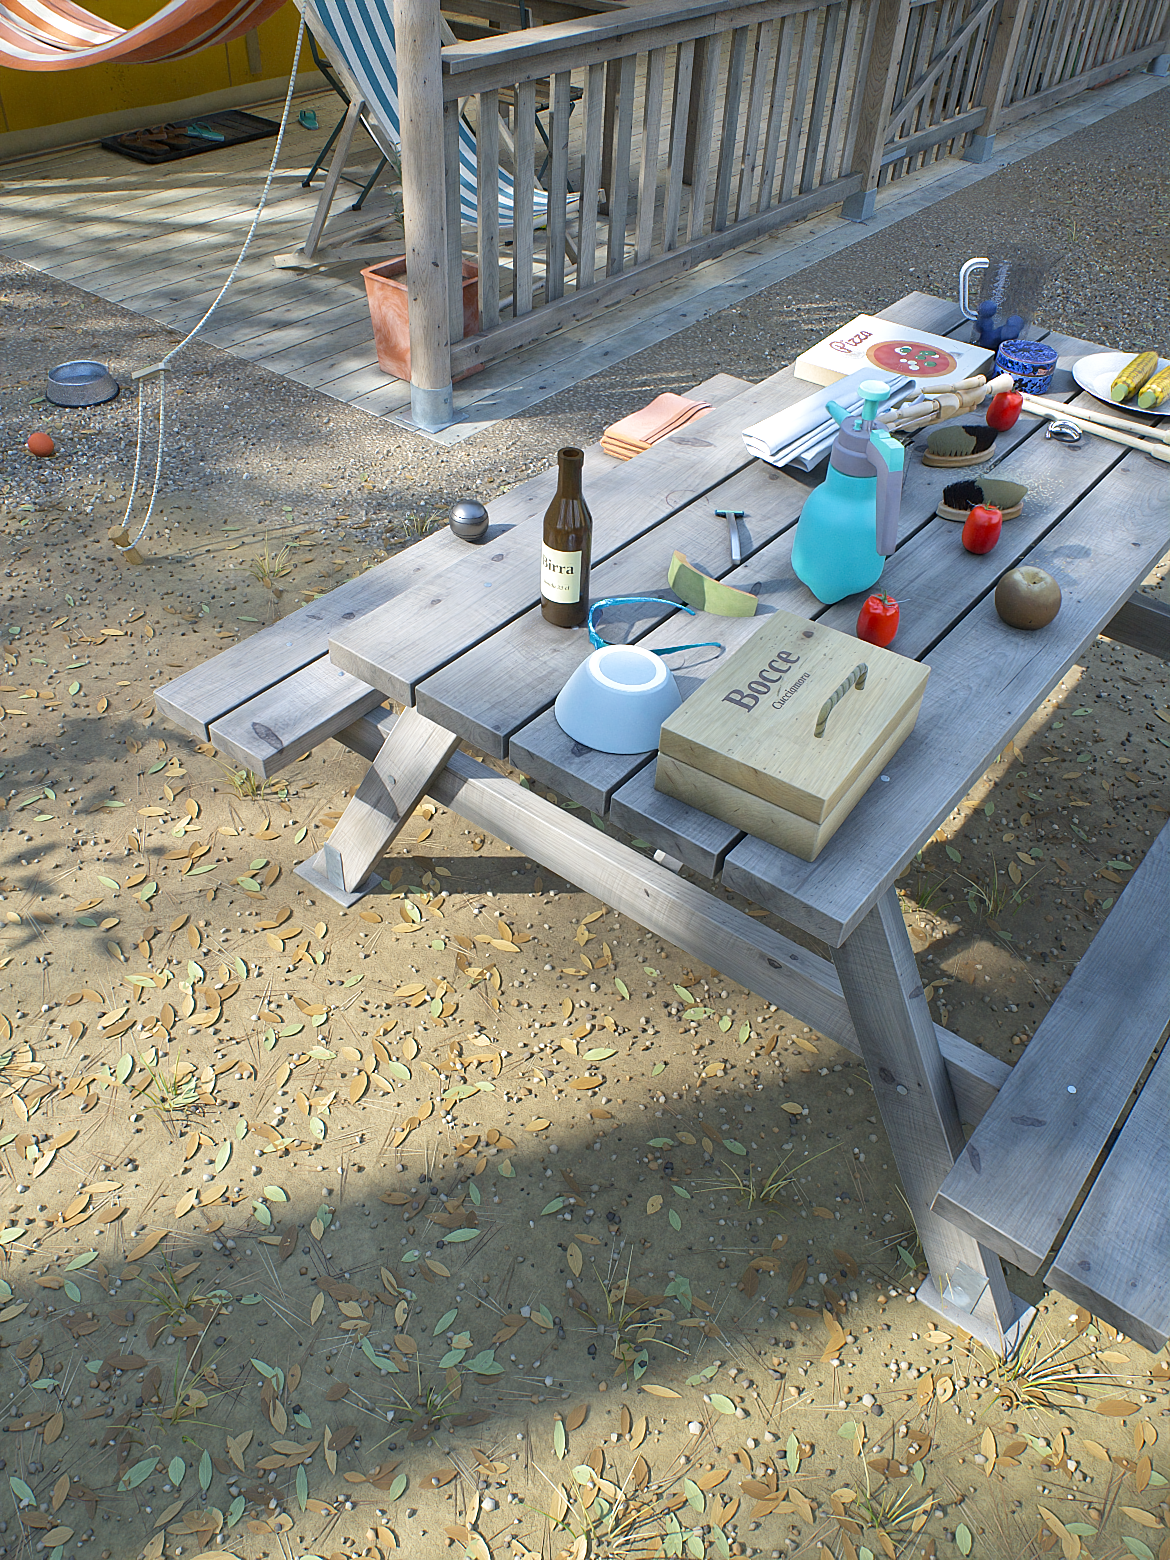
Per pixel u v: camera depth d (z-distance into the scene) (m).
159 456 2.851
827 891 1.224
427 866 2.244
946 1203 1.316
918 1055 1.462
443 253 3.256
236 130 5.658
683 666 1.494
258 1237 1.701
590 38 3.335
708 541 1.714
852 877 1.240
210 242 4.583
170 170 5.199
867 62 4.716
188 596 2.851
